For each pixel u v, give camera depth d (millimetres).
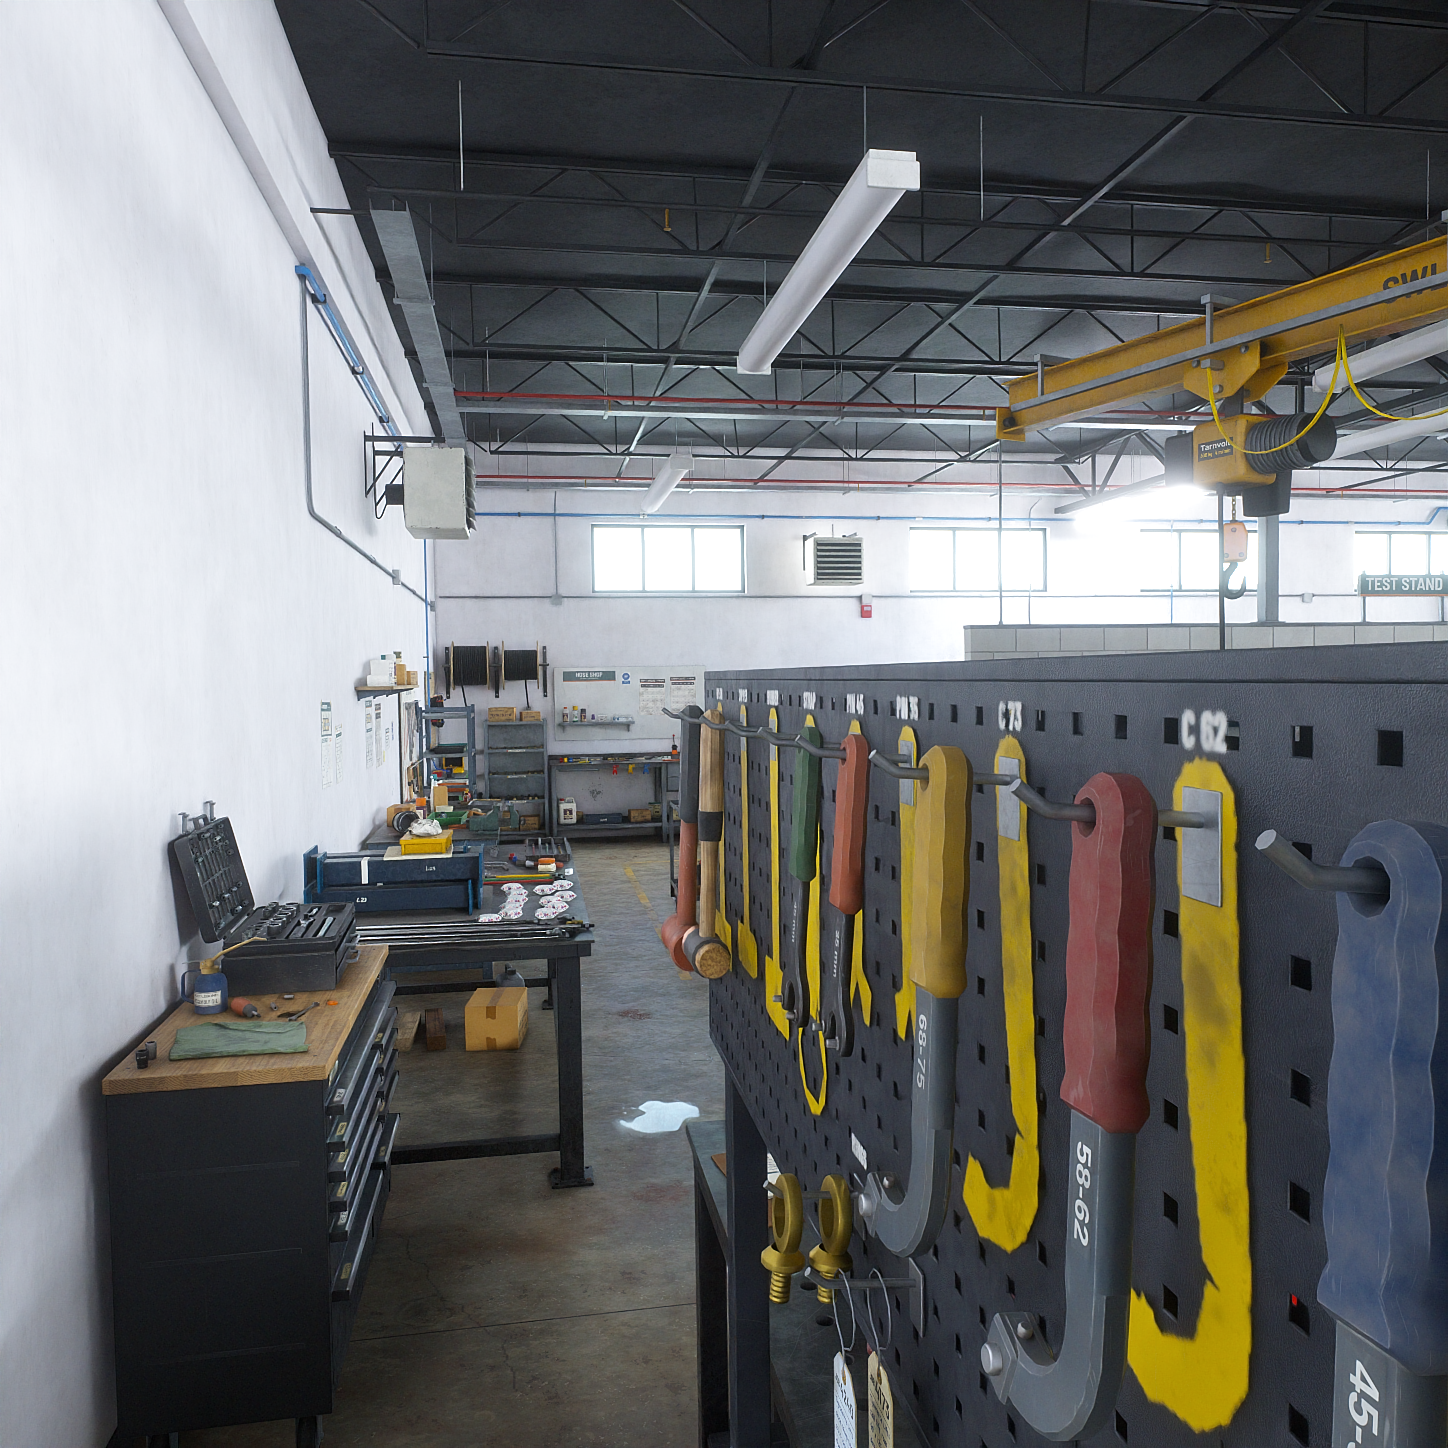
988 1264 634
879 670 804
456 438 9780
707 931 1291
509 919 4411
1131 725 473
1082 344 9045
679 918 1453
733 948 1412
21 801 2226
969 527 13874
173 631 3214
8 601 2188
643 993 6593
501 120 5337
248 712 4064
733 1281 1483
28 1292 2211
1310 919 367
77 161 2581
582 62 4050
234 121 3871
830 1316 1724
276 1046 2691
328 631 5762
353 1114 2785
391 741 8352
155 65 3161
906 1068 767
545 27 4577
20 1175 2187
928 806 571
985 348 9209
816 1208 1065
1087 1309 398
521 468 12830
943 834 563
